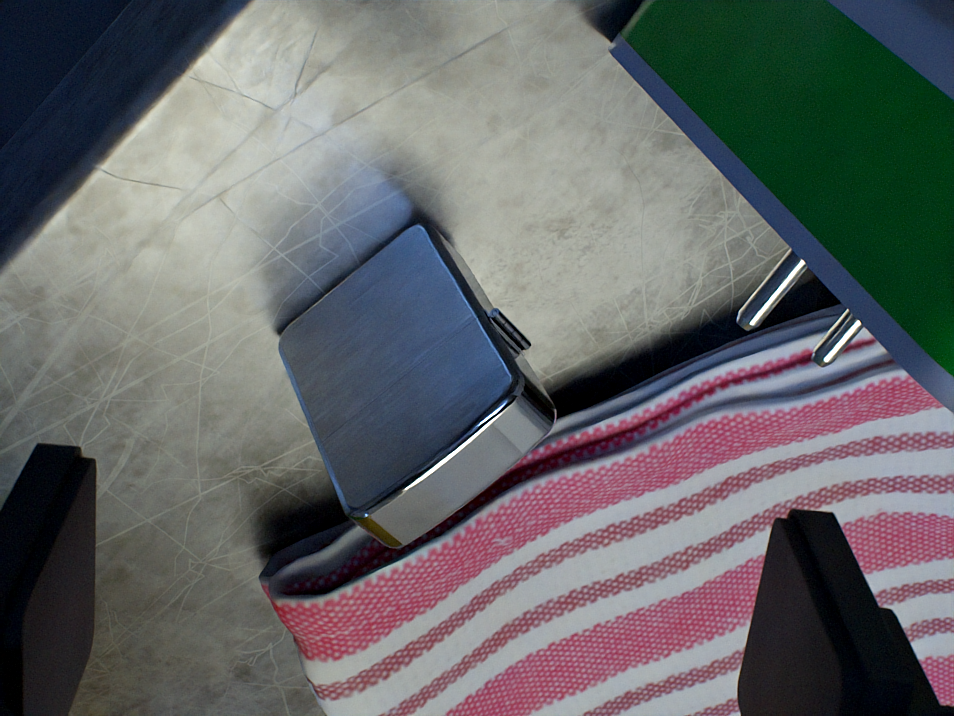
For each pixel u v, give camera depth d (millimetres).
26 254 264
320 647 311
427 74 269
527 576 335
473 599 328
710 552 353
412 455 249
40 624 167
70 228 263
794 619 184
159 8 266
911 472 349
